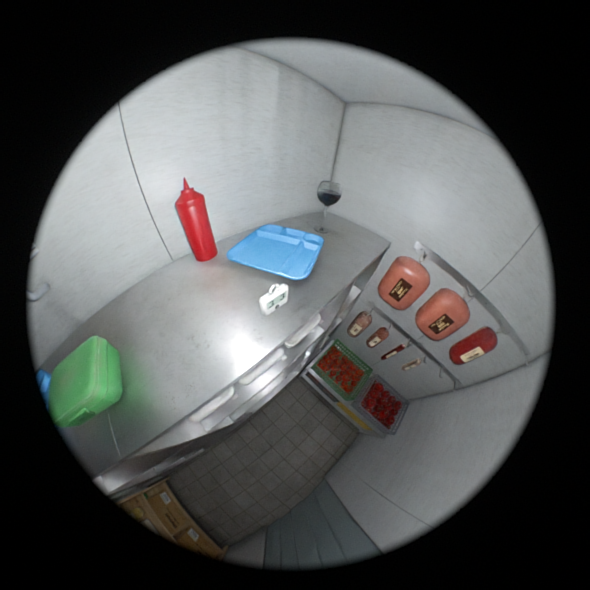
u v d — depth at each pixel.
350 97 0.256
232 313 0.290
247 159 0.346
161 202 0.265
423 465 0.387
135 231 0.254
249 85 0.149
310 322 0.614
